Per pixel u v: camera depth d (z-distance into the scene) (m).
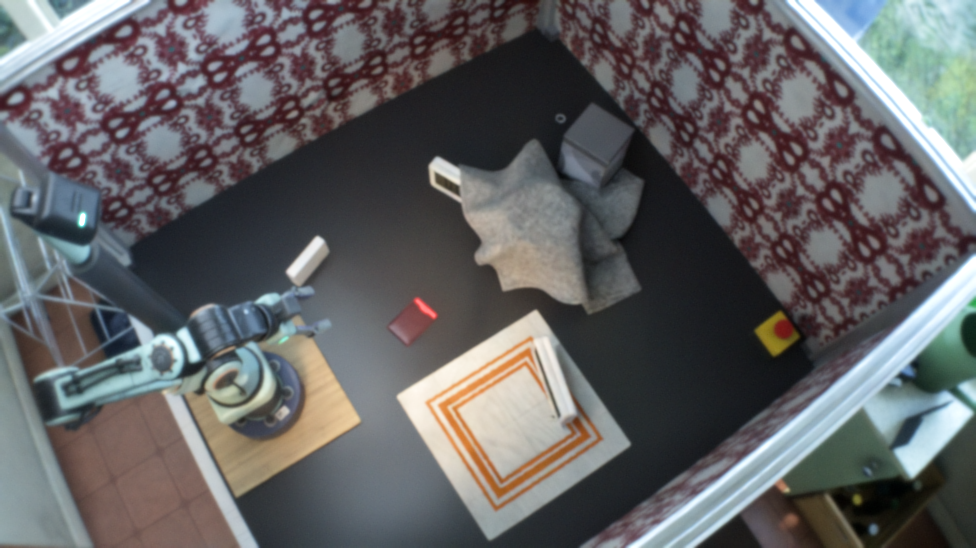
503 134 1.528
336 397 1.302
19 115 0.946
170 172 1.309
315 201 1.460
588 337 1.365
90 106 1.036
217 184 1.437
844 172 1.033
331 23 1.236
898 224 0.978
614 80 1.523
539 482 1.262
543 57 1.609
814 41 0.904
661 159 1.515
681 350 1.359
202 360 0.686
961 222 0.854
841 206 1.081
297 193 1.466
